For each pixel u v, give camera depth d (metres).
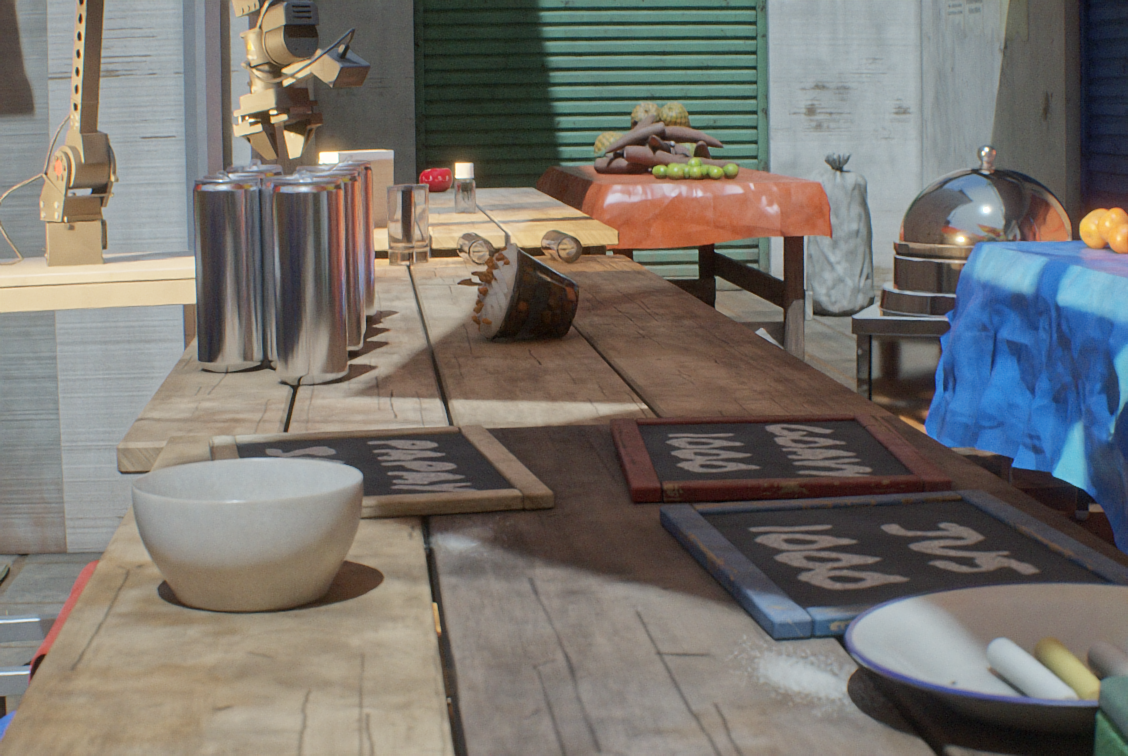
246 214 1.663
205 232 1.662
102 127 4.387
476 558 0.935
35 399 4.444
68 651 0.775
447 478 1.099
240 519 0.814
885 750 0.645
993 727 0.665
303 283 1.578
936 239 4.804
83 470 4.475
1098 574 0.843
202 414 1.454
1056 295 3.720
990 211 4.756
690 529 0.948
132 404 4.468
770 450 1.171
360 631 0.807
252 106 2.662
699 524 0.958
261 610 0.837
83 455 4.471
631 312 2.112
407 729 0.678
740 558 0.886
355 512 0.852
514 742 0.663
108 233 4.417
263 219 1.677
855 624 0.718
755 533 0.948
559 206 3.641
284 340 1.590
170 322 4.455
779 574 0.865
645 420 1.271
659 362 1.709
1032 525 0.939
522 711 0.697
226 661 0.763
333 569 0.853
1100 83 7.989
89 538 4.495
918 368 4.782
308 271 1.577
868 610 0.735
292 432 1.366
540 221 3.198
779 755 0.644
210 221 1.658
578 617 0.825
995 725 0.667
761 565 0.883
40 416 4.450
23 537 4.479
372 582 0.890
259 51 2.664
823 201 6.477
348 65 2.607
